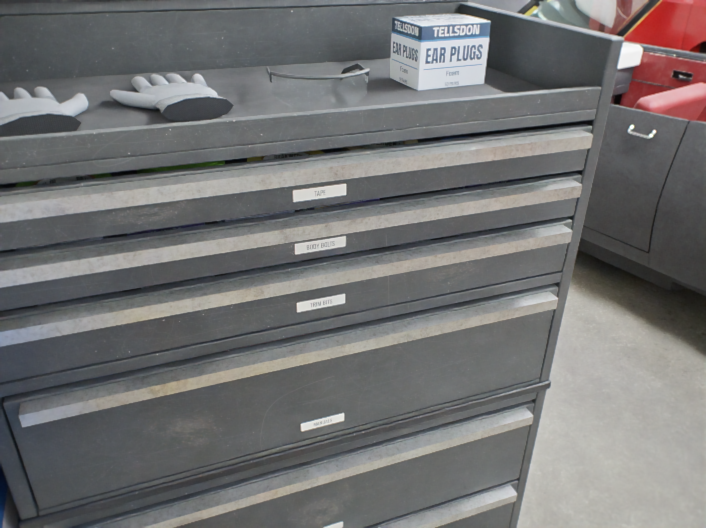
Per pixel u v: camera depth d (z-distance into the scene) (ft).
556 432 8.422
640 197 9.764
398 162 2.725
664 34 20.556
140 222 2.524
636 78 14.929
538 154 2.982
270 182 2.553
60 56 3.418
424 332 3.267
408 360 3.442
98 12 3.409
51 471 2.938
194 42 3.627
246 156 2.560
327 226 2.749
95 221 2.456
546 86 3.427
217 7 3.609
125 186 2.392
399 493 3.974
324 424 3.440
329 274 2.874
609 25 22.703
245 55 3.764
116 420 2.934
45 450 2.872
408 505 4.067
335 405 3.403
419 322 3.290
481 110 2.860
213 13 3.591
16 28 3.286
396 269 3.002
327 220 2.766
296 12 3.753
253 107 2.998
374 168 2.696
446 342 3.483
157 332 2.791
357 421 3.525
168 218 2.558
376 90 3.326
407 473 3.907
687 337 10.390
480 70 3.443
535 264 3.445
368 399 3.473
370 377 3.399
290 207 2.735
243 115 2.876
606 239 10.699
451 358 3.559
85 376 2.773
